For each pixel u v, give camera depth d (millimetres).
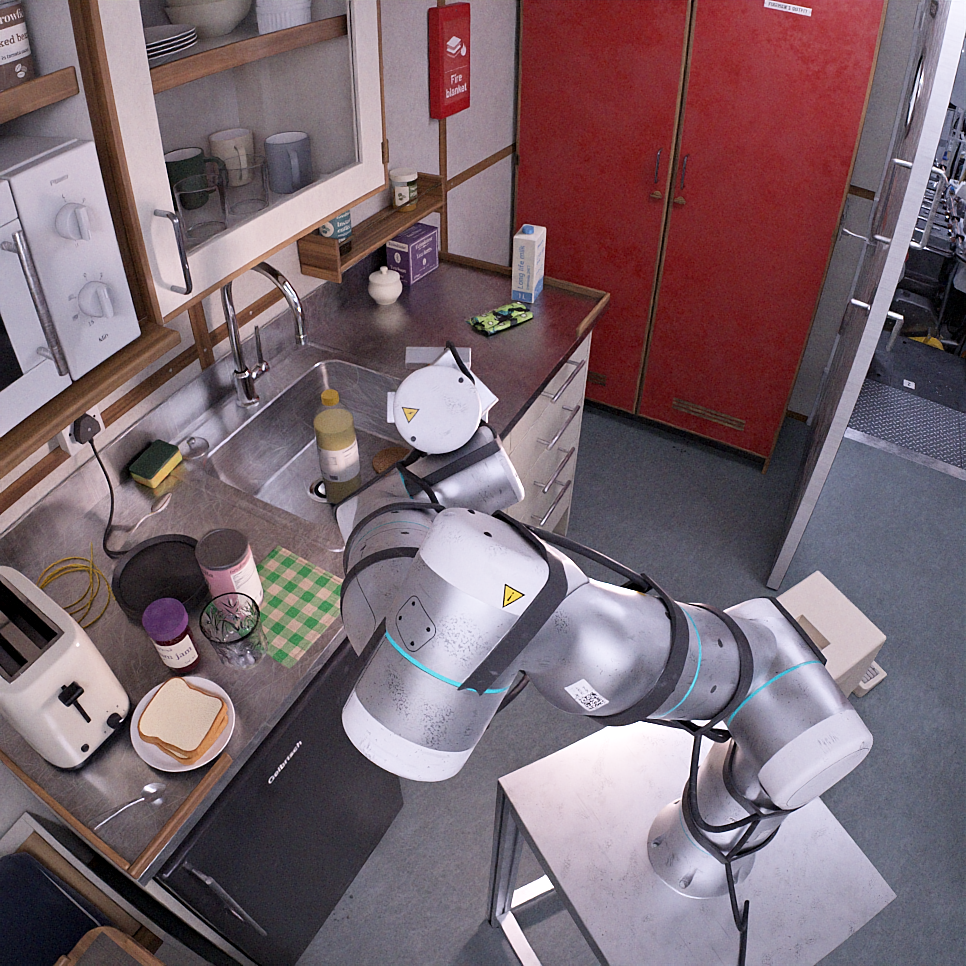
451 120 2034
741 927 765
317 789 1248
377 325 1799
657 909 869
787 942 818
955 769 1801
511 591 459
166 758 944
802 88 1840
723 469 2782
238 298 1532
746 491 2691
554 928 1564
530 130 2356
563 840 950
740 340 2459
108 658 1074
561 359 1693
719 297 2402
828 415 2081
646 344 2671
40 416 757
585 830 961
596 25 2017
